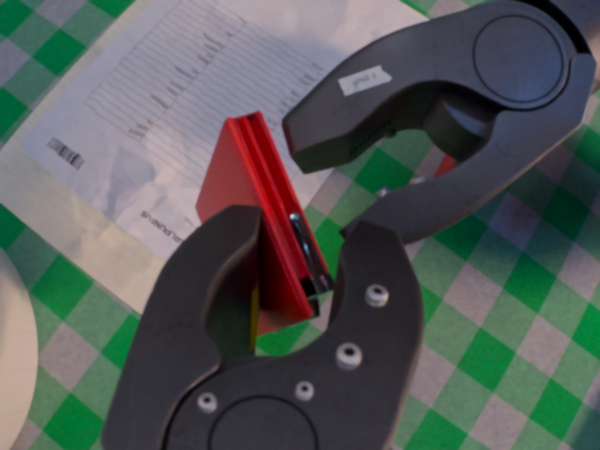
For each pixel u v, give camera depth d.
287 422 0.105
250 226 0.166
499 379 0.330
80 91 0.357
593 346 0.341
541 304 0.346
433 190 0.183
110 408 0.103
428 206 0.184
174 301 0.129
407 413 0.320
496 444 0.318
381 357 0.120
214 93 0.365
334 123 0.192
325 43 0.383
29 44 0.366
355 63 0.189
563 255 0.357
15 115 0.350
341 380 0.114
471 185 0.179
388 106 0.201
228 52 0.374
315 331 0.329
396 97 0.193
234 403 0.107
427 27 0.183
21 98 0.354
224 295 0.151
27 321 0.297
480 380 0.329
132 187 0.342
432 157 0.368
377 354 0.121
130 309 0.322
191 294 0.132
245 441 0.100
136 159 0.347
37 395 0.302
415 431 0.317
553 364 0.335
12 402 0.266
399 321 0.130
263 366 0.116
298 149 0.197
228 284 0.152
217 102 0.363
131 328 0.319
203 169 0.349
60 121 0.350
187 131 0.355
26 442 0.293
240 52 0.375
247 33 0.380
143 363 0.113
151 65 0.367
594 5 0.184
